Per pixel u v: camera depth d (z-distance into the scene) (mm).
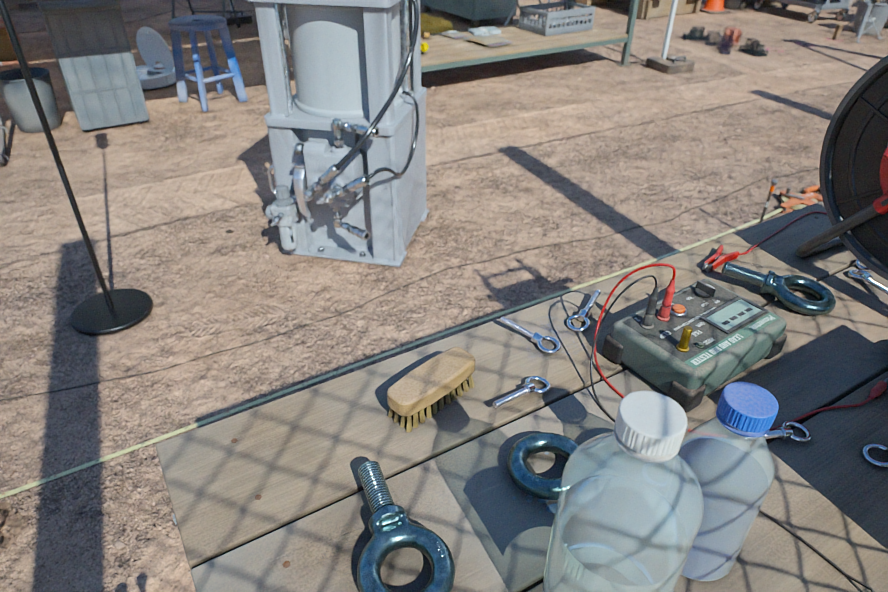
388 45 1762
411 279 2074
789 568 550
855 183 880
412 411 666
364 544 566
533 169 2856
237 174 2775
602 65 4425
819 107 3669
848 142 874
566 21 4268
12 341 1782
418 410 672
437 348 799
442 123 3367
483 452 657
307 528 579
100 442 1472
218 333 1822
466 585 534
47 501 1333
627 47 4353
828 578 543
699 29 5066
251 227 2365
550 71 4276
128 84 3170
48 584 1179
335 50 1815
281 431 678
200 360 1721
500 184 2715
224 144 3077
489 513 594
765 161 2965
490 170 2838
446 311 1925
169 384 1640
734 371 737
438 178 2761
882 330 841
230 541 567
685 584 537
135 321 1842
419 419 693
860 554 562
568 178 2776
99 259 2160
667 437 349
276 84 1878
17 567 1207
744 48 4786
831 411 712
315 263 2153
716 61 4553
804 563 554
